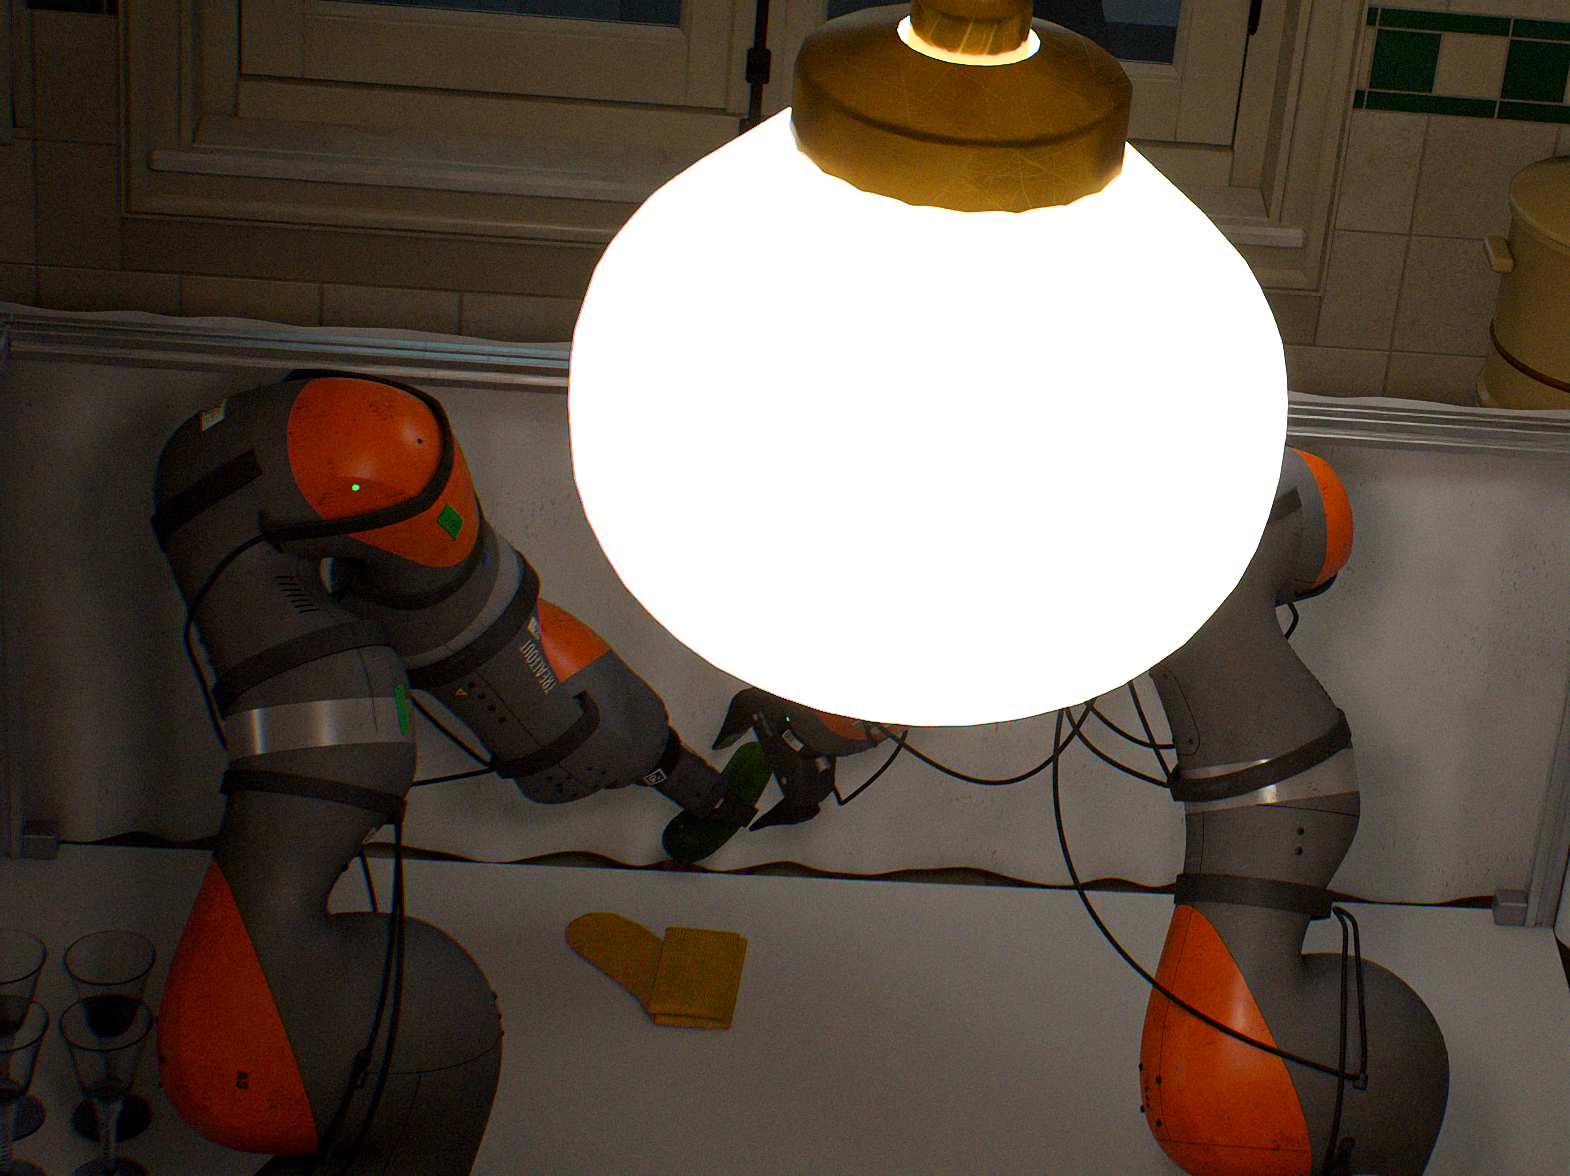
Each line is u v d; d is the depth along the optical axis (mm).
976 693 1026
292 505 2714
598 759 3038
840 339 994
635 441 1015
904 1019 3439
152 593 3409
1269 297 4205
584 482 1052
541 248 4065
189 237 4008
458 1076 2681
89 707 3444
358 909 3474
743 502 996
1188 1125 2736
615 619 3475
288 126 4027
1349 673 3591
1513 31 4075
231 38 4001
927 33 1021
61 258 3992
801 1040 3392
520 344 3317
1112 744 3600
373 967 2654
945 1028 3435
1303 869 2778
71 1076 3214
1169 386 1019
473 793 3533
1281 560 2814
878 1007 3450
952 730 3580
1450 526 3513
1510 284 3668
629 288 1034
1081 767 3597
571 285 4091
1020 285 1005
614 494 1030
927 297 998
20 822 3453
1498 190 4166
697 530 1007
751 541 999
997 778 3613
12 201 3954
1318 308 4219
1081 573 1008
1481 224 4184
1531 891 3683
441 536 2783
